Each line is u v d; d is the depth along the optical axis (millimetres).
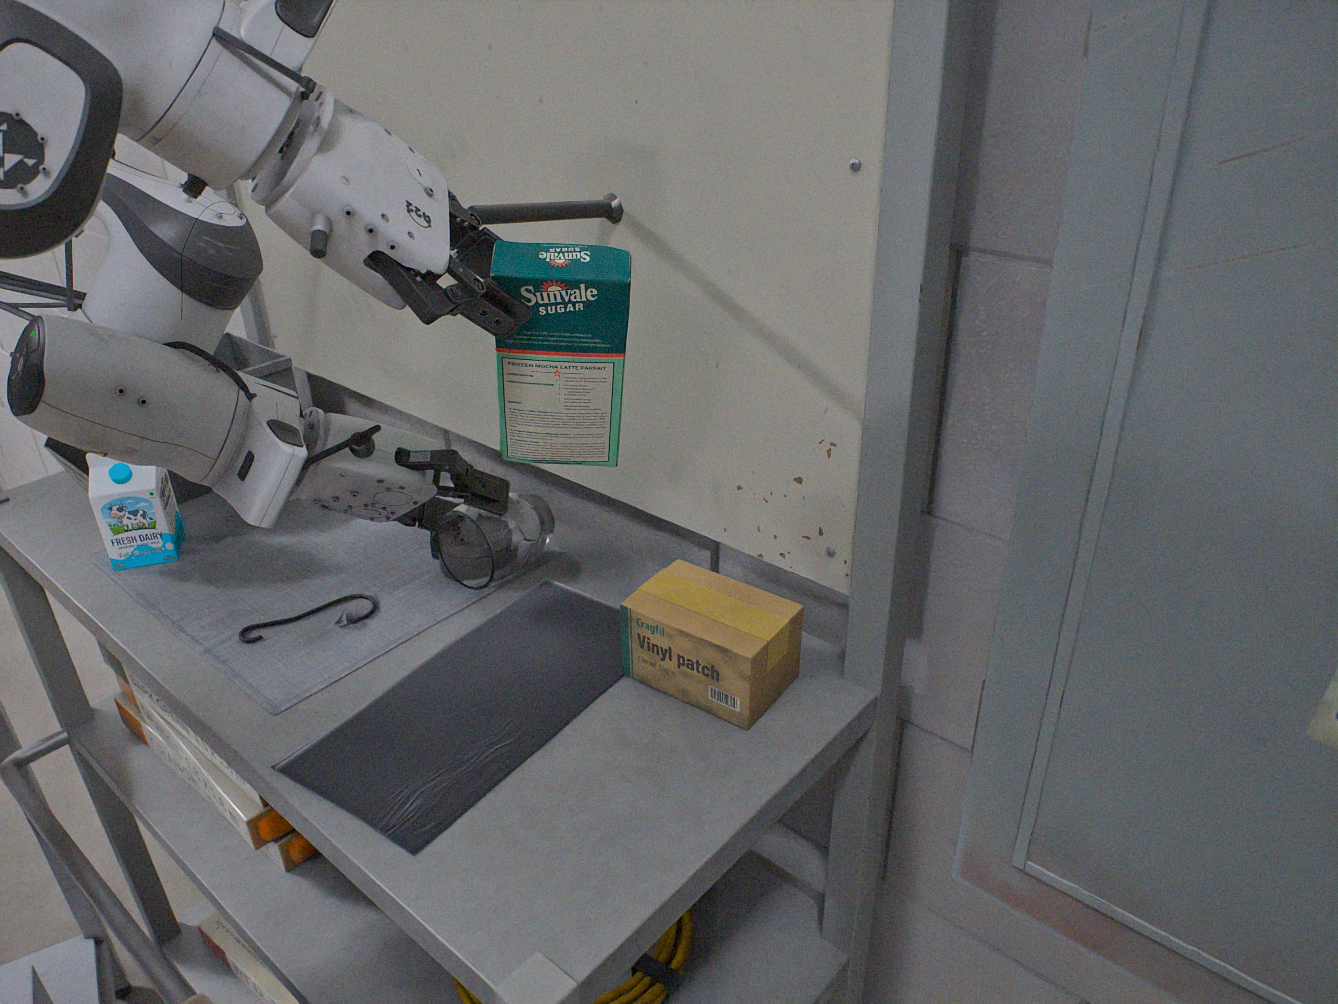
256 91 486
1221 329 375
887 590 725
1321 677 399
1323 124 329
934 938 919
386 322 1064
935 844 871
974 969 899
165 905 1410
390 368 1094
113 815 1305
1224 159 353
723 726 743
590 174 780
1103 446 422
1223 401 385
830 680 788
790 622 746
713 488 823
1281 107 335
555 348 666
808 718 749
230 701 780
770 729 739
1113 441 419
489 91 821
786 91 637
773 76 639
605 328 656
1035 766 511
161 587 927
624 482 897
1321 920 438
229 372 693
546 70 769
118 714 1251
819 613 859
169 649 842
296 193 519
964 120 613
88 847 1772
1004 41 578
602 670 801
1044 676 489
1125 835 492
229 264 697
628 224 774
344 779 696
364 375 1139
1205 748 445
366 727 744
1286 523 386
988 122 603
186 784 1140
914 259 610
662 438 841
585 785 692
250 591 917
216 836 1069
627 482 894
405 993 899
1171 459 407
